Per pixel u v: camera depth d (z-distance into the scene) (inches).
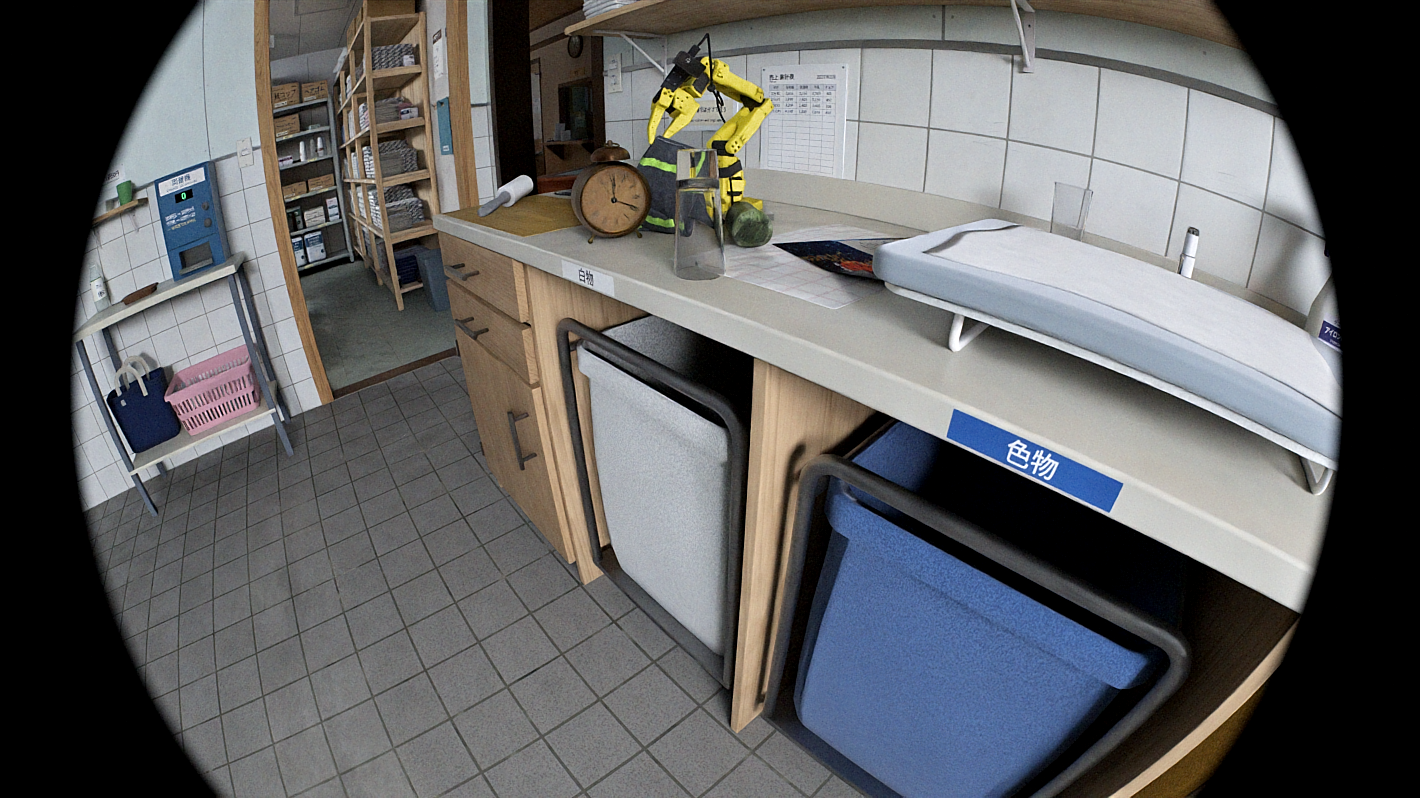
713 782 31.01
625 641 42.65
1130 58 19.29
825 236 30.48
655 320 40.06
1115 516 10.10
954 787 21.05
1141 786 10.85
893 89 32.03
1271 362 8.48
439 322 112.82
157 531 44.98
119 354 46.23
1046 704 15.97
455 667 38.46
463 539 52.91
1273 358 8.76
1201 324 10.71
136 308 39.63
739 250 26.78
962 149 30.19
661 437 31.10
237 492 55.43
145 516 46.79
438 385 85.03
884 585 21.20
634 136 54.74
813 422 23.74
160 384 48.17
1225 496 8.50
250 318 62.53
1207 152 17.94
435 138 109.52
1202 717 9.15
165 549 42.67
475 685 37.14
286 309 68.59
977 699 18.71
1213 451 10.17
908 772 23.68
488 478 62.78
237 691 30.12
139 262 45.66
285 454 64.69
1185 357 9.02
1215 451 10.16
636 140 54.73
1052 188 26.56
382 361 94.36
